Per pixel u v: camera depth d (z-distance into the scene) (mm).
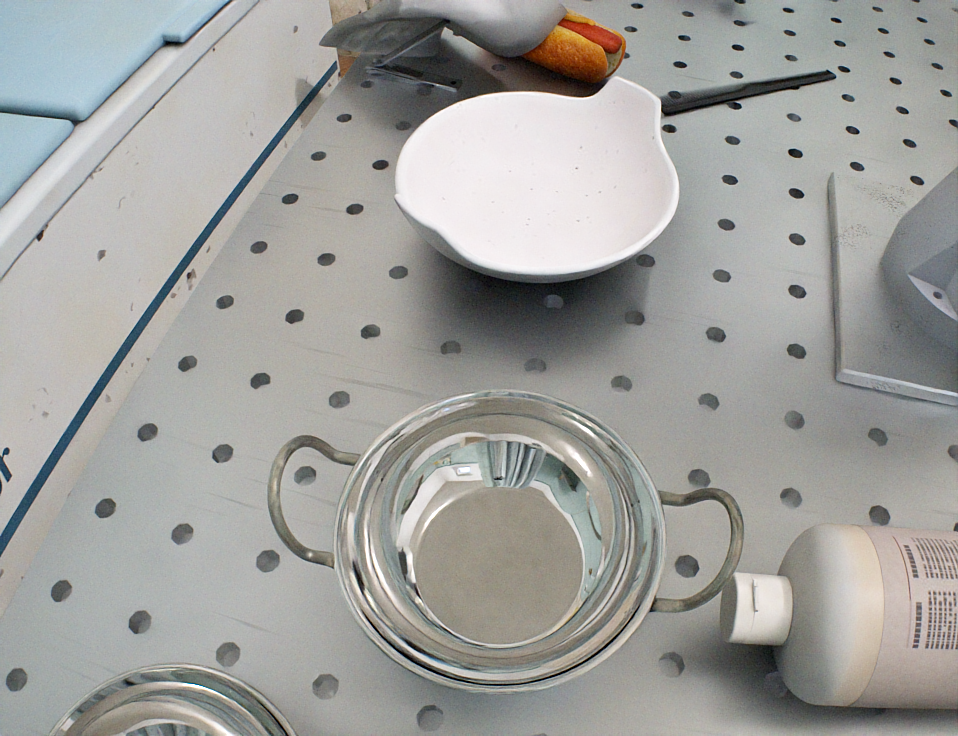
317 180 547
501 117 533
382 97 612
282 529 315
